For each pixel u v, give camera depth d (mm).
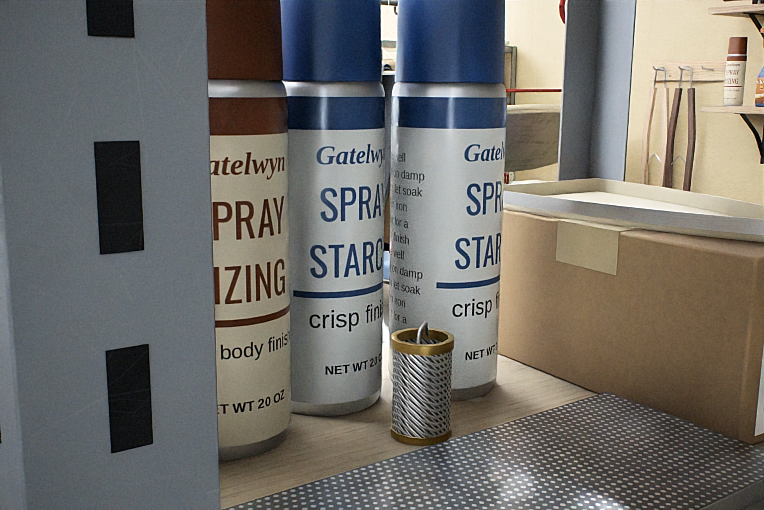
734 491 359
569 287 519
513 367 557
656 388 471
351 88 440
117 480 162
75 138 147
